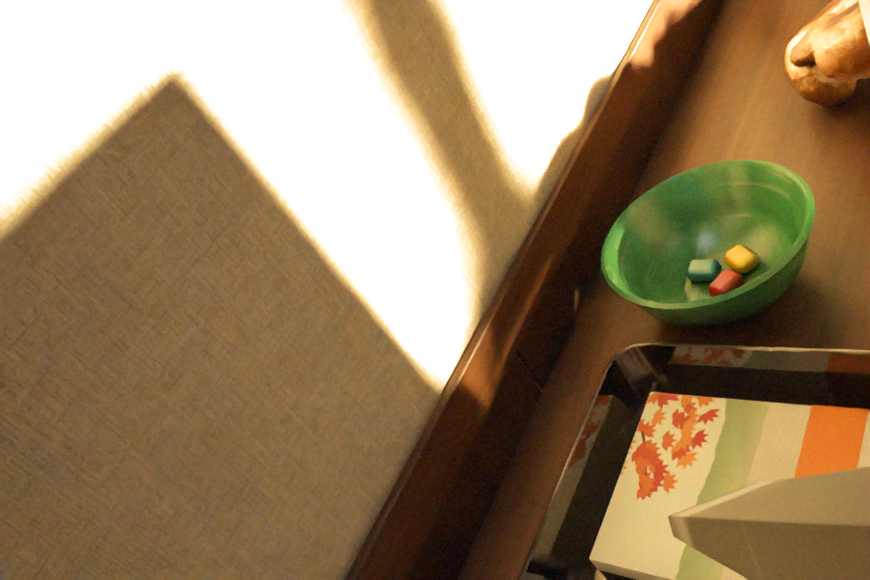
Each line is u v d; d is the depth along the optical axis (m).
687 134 0.609
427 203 0.430
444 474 0.425
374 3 0.403
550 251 0.505
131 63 0.305
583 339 0.513
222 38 0.336
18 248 0.273
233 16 0.340
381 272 0.403
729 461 0.382
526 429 0.484
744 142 0.567
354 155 0.390
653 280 0.490
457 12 0.452
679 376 0.436
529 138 0.503
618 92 0.574
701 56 0.676
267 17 0.353
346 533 0.383
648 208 0.500
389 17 0.411
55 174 0.283
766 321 0.448
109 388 0.297
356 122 0.392
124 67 0.303
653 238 0.502
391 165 0.410
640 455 0.410
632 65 0.590
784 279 0.414
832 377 0.380
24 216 0.275
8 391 0.270
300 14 0.367
